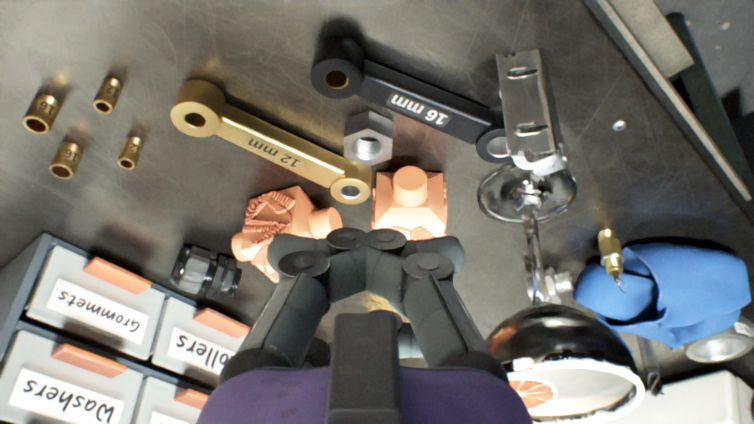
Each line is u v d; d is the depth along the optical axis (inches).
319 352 9.01
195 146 16.70
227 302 23.22
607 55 13.94
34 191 18.45
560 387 14.35
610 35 13.65
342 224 19.19
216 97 14.87
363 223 19.12
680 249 18.47
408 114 14.63
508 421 5.90
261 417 5.76
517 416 6.02
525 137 12.39
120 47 14.23
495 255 20.22
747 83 55.14
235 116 15.16
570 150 16.33
